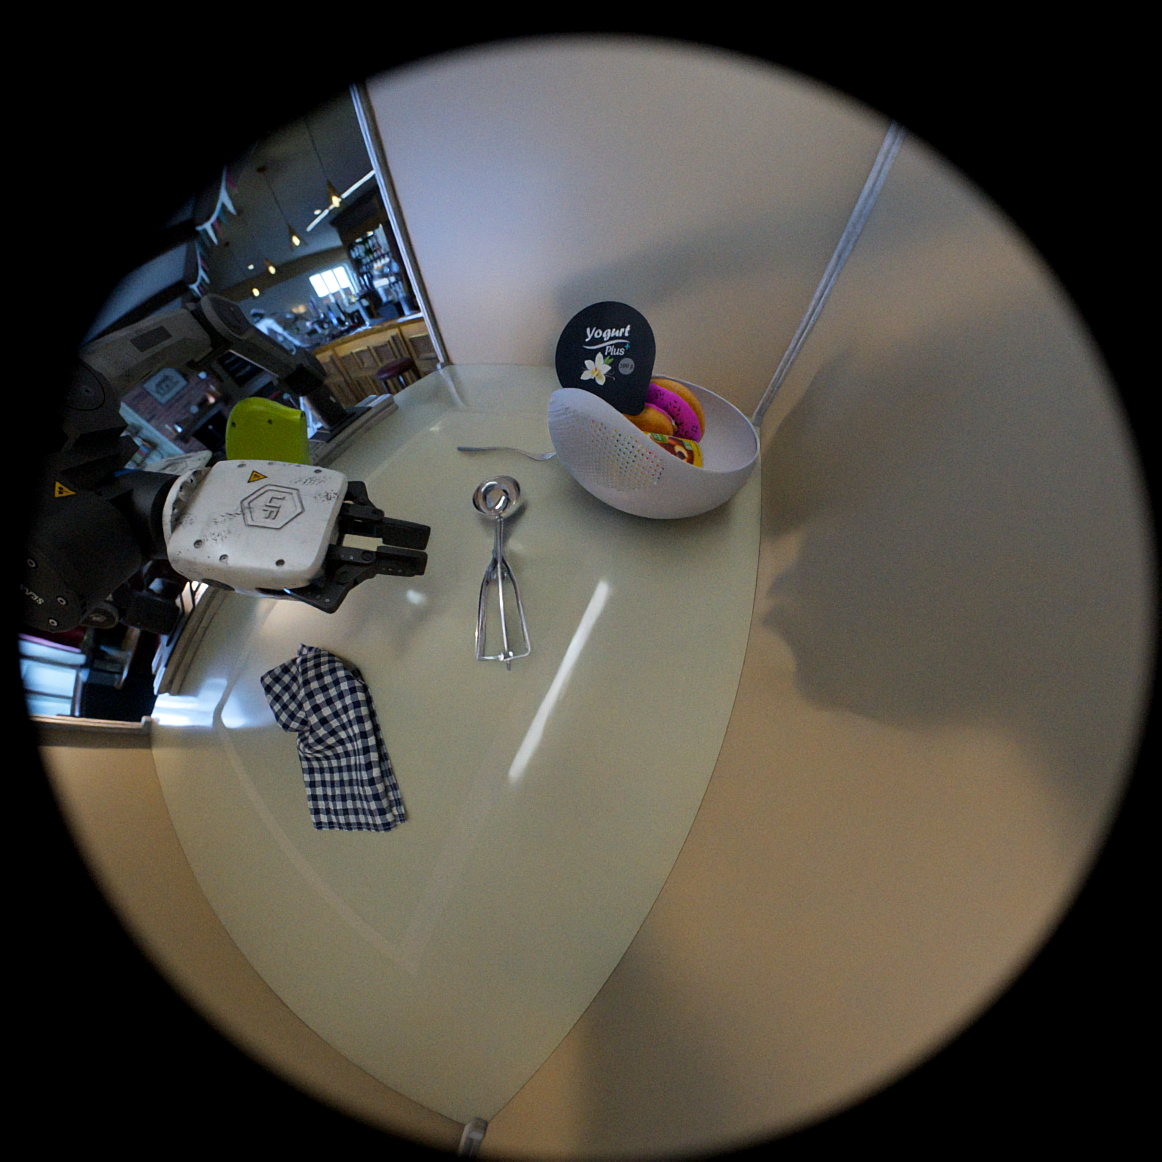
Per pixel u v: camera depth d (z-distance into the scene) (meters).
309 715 0.143
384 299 1.119
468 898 0.124
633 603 0.234
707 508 0.199
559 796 0.167
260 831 0.109
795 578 0.176
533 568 0.246
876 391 0.099
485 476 0.303
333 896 0.101
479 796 0.163
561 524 0.269
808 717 0.111
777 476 0.265
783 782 0.104
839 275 0.124
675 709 0.196
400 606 0.227
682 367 0.386
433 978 0.081
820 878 0.052
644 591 0.239
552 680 0.204
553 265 0.266
